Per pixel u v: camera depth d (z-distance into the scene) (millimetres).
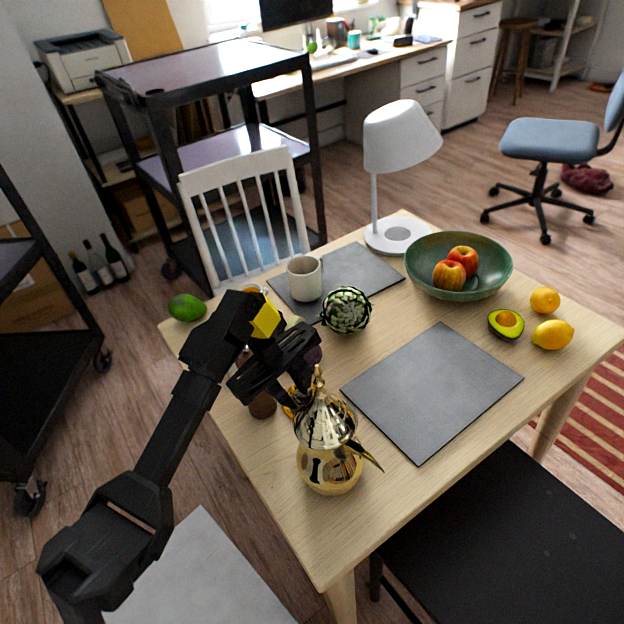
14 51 1783
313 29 3091
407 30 2839
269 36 2934
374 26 3172
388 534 682
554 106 3834
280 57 1686
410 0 3254
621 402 1626
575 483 1428
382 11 3322
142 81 1602
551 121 2388
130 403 1834
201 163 1951
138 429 1735
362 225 2687
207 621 767
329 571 642
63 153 2056
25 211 1498
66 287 1691
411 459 753
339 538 674
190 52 1901
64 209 2183
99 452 1673
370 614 1216
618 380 1697
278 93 2436
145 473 505
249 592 793
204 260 1551
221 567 827
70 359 1784
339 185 3099
